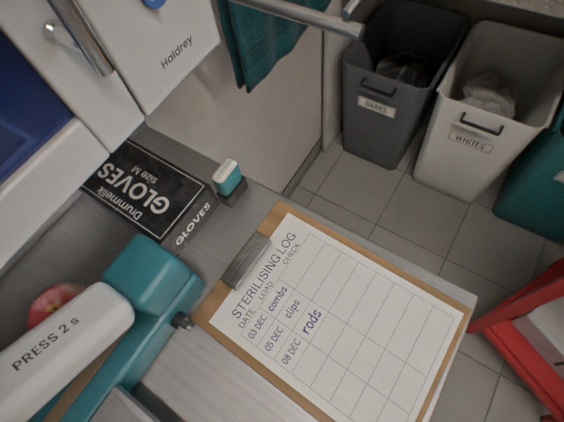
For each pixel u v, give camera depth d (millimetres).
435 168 1430
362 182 1614
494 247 1410
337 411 423
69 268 557
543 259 1367
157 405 452
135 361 428
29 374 320
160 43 260
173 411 447
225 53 802
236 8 560
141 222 512
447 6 1467
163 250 422
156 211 518
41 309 455
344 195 1592
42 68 199
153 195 532
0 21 173
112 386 414
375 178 1616
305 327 472
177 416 444
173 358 477
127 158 572
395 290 482
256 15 605
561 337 1014
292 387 442
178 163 631
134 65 249
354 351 452
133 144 585
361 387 432
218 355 472
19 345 337
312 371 446
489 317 1085
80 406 407
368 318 469
